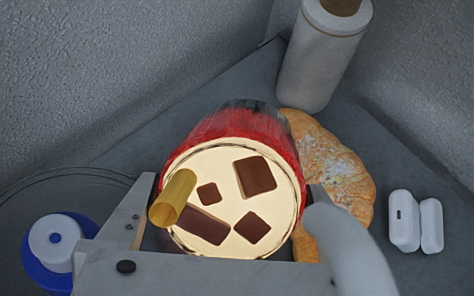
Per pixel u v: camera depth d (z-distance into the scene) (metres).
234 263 0.190
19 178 0.534
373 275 0.054
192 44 0.573
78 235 0.248
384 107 0.598
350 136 0.568
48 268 0.258
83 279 0.175
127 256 0.189
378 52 0.549
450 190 0.552
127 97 0.565
